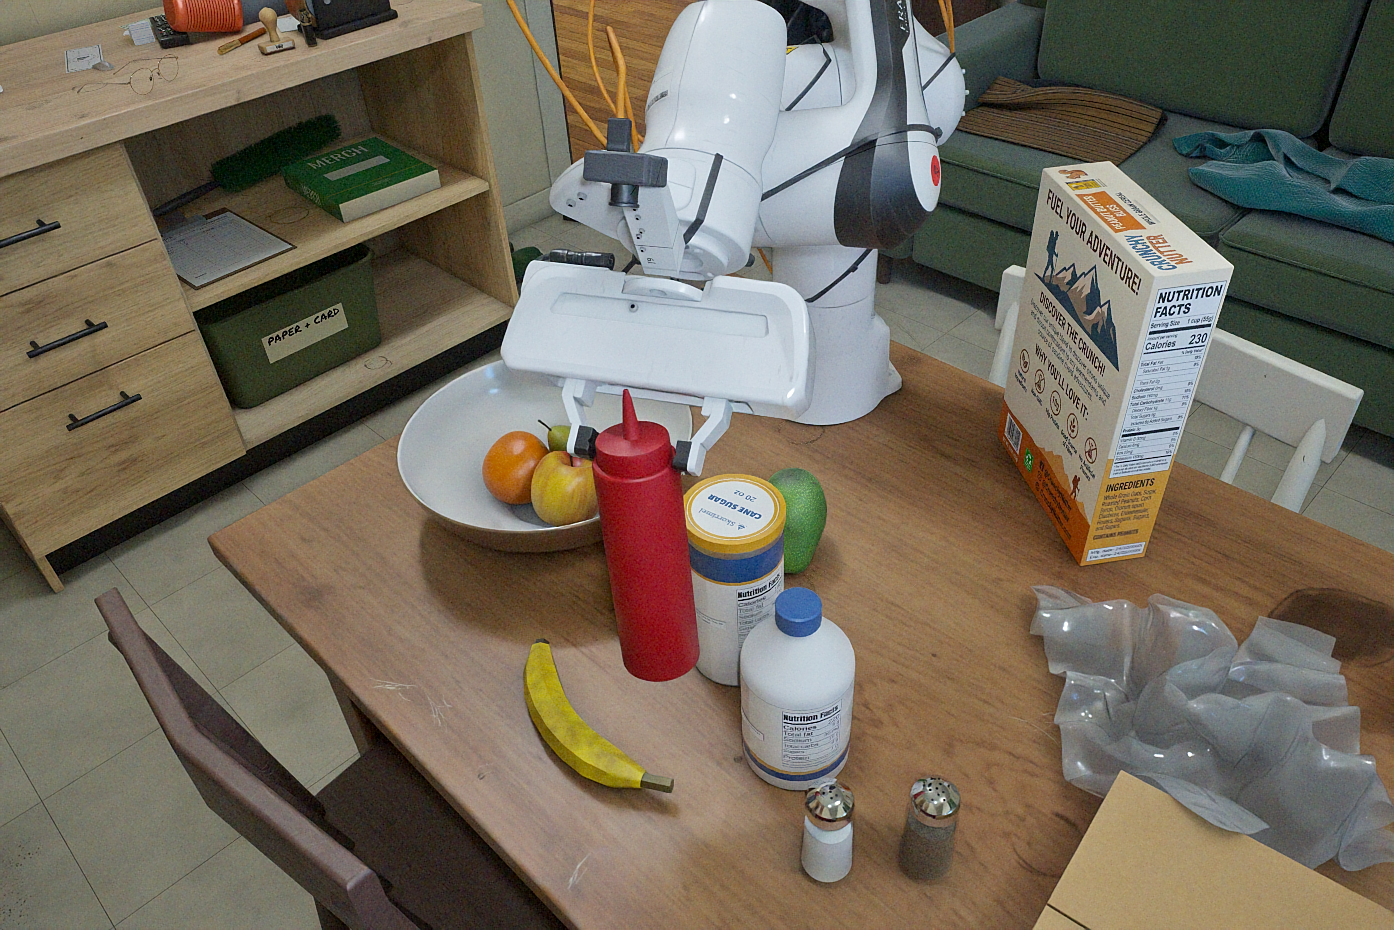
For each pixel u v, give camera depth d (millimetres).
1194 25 2401
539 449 1025
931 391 1186
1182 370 829
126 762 1748
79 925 1526
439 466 1044
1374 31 2163
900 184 680
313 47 1965
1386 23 2138
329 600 975
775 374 616
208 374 2091
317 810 1118
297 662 1901
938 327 2677
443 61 2313
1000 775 793
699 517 790
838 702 736
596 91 4179
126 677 1894
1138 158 2369
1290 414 1053
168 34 2011
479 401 1102
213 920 1522
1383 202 2090
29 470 1918
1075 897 641
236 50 1975
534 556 1007
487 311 2625
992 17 2734
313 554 1026
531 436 1034
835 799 686
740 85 654
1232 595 922
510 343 663
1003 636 899
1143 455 881
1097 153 2378
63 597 2065
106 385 1954
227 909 1534
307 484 1112
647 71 4339
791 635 717
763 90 664
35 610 2041
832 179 692
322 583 993
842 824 687
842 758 790
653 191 580
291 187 2439
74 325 1868
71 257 1817
